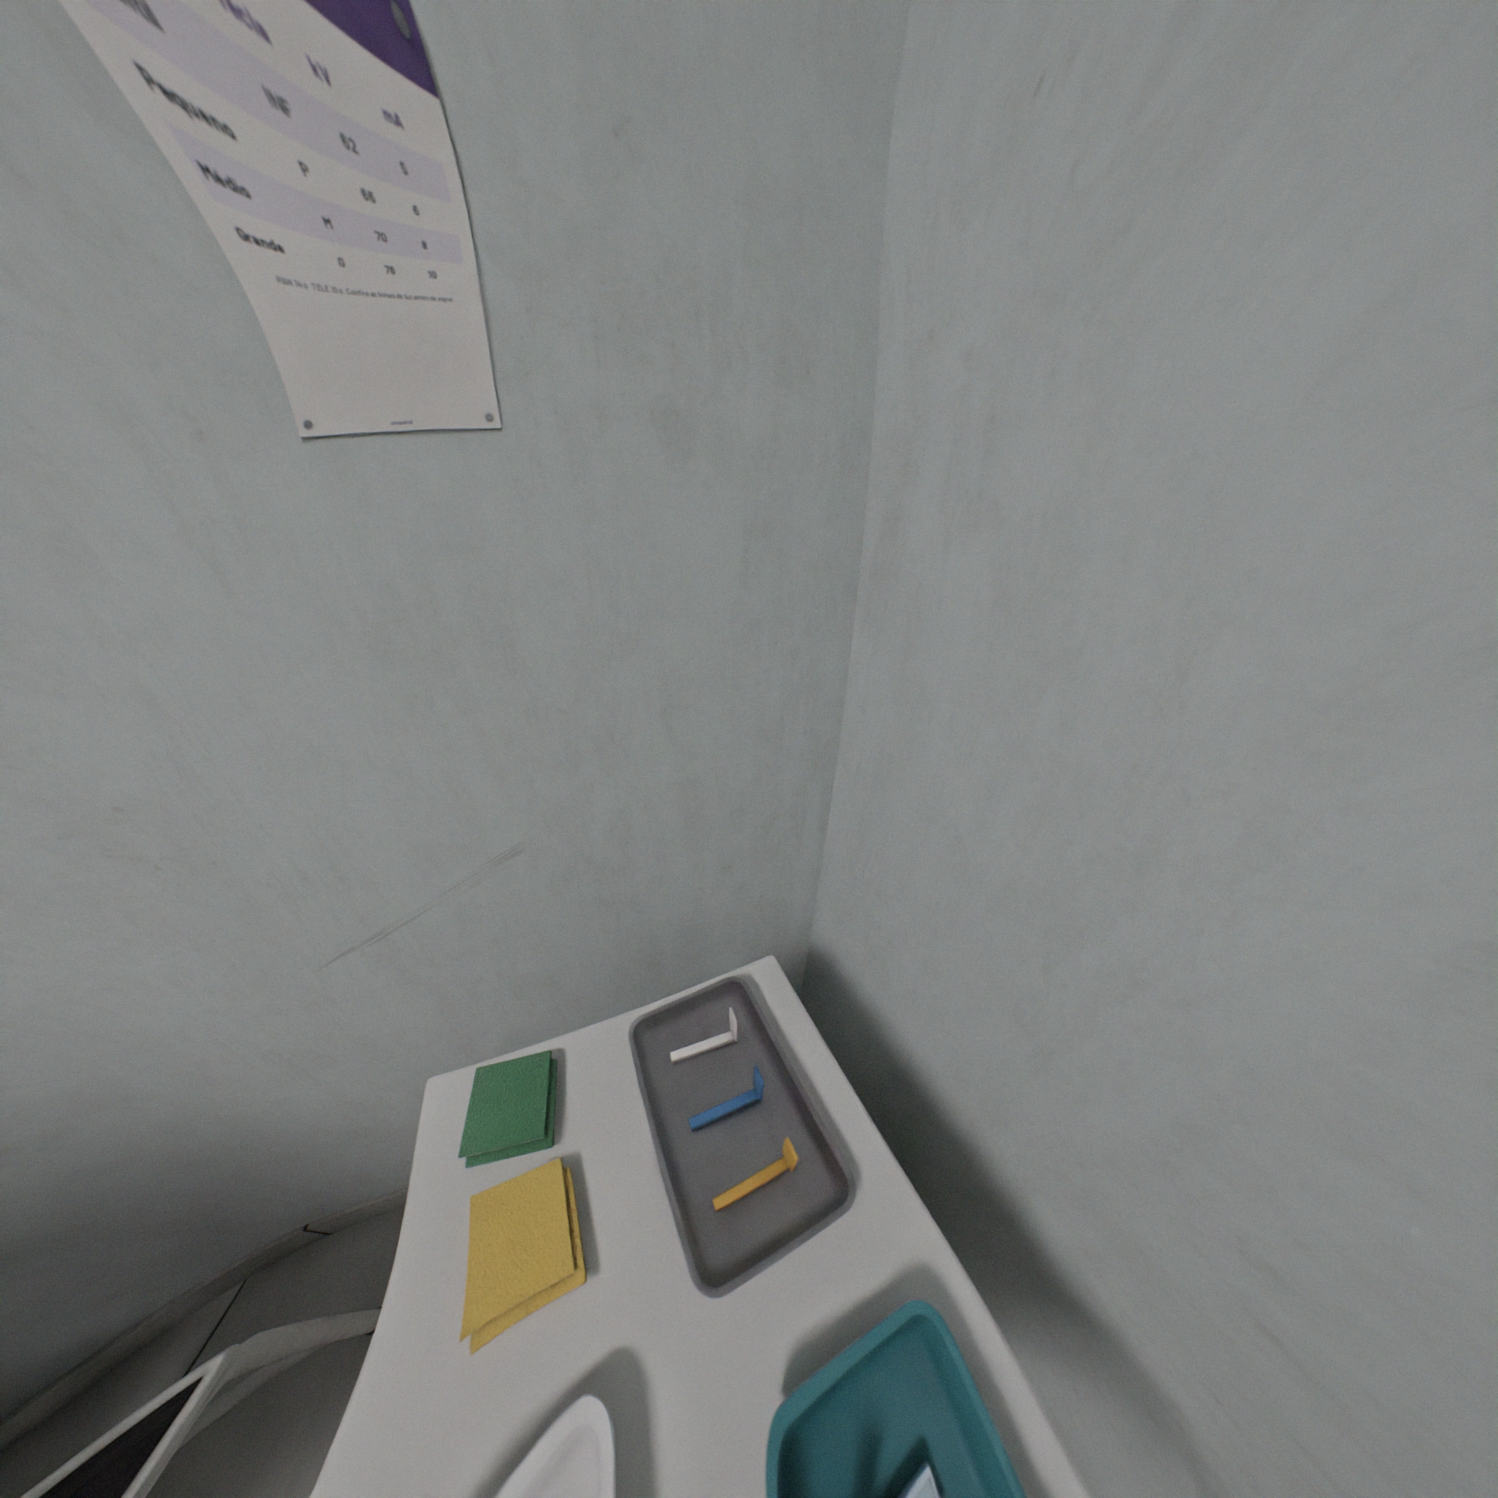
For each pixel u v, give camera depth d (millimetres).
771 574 404
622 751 426
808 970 824
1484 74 115
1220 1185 199
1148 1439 275
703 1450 152
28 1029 288
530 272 222
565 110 191
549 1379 168
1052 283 196
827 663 486
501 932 468
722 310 278
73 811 238
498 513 287
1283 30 134
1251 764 171
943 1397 159
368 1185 608
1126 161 160
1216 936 194
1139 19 157
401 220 186
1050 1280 325
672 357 282
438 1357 173
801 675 478
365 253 186
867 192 266
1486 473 113
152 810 260
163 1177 416
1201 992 203
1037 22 182
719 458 333
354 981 411
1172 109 150
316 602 260
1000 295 225
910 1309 173
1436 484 117
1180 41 149
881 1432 154
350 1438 160
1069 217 180
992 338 241
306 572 249
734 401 315
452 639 313
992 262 221
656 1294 198
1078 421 211
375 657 294
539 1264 201
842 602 455
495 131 185
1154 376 169
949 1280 195
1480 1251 145
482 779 376
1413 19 121
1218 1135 197
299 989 385
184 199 162
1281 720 157
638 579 354
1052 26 177
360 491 243
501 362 243
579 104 192
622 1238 225
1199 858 201
